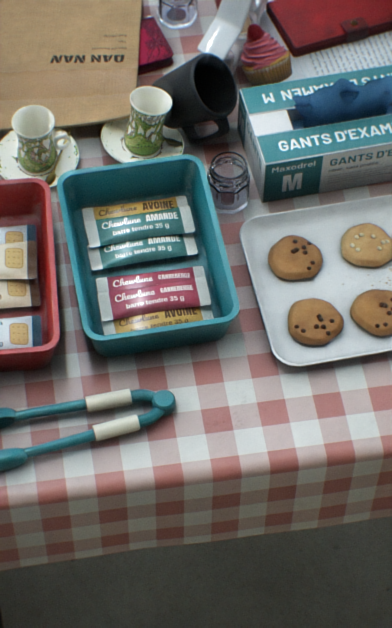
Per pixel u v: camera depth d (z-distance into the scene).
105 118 1.913
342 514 1.802
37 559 1.774
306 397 1.731
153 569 2.415
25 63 1.982
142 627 2.360
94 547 1.771
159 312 1.768
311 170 1.852
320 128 1.854
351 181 1.888
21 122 1.870
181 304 1.770
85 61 1.979
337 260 1.834
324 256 1.837
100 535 1.749
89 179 1.840
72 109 1.933
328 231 1.858
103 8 2.049
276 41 1.953
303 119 1.893
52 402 1.723
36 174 1.898
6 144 1.919
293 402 1.727
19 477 1.669
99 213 1.852
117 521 1.727
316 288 1.811
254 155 1.871
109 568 2.415
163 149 1.920
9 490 1.660
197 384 1.739
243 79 1.999
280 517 1.781
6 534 1.710
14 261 1.793
